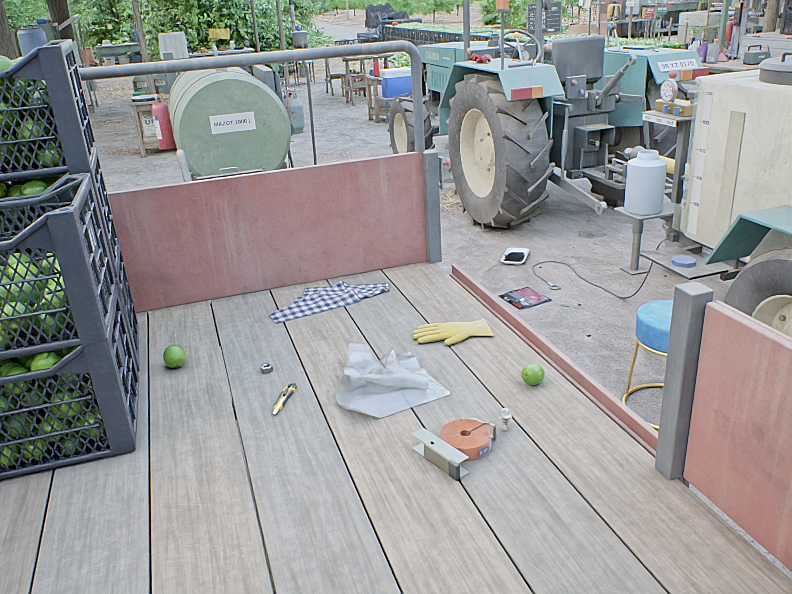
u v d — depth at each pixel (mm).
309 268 2519
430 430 1648
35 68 1631
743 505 1277
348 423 1695
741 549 1254
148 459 1616
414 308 2297
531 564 1252
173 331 2230
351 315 2260
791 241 2740
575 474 1470
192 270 2386
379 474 1510
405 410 1732
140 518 1427
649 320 2709
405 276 2536
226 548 1334
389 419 1700
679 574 1211
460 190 5353
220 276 2425
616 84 4720
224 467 1565
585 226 5124
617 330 3592
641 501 1383
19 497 1512
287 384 1883
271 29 15476
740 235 2784
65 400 1543
